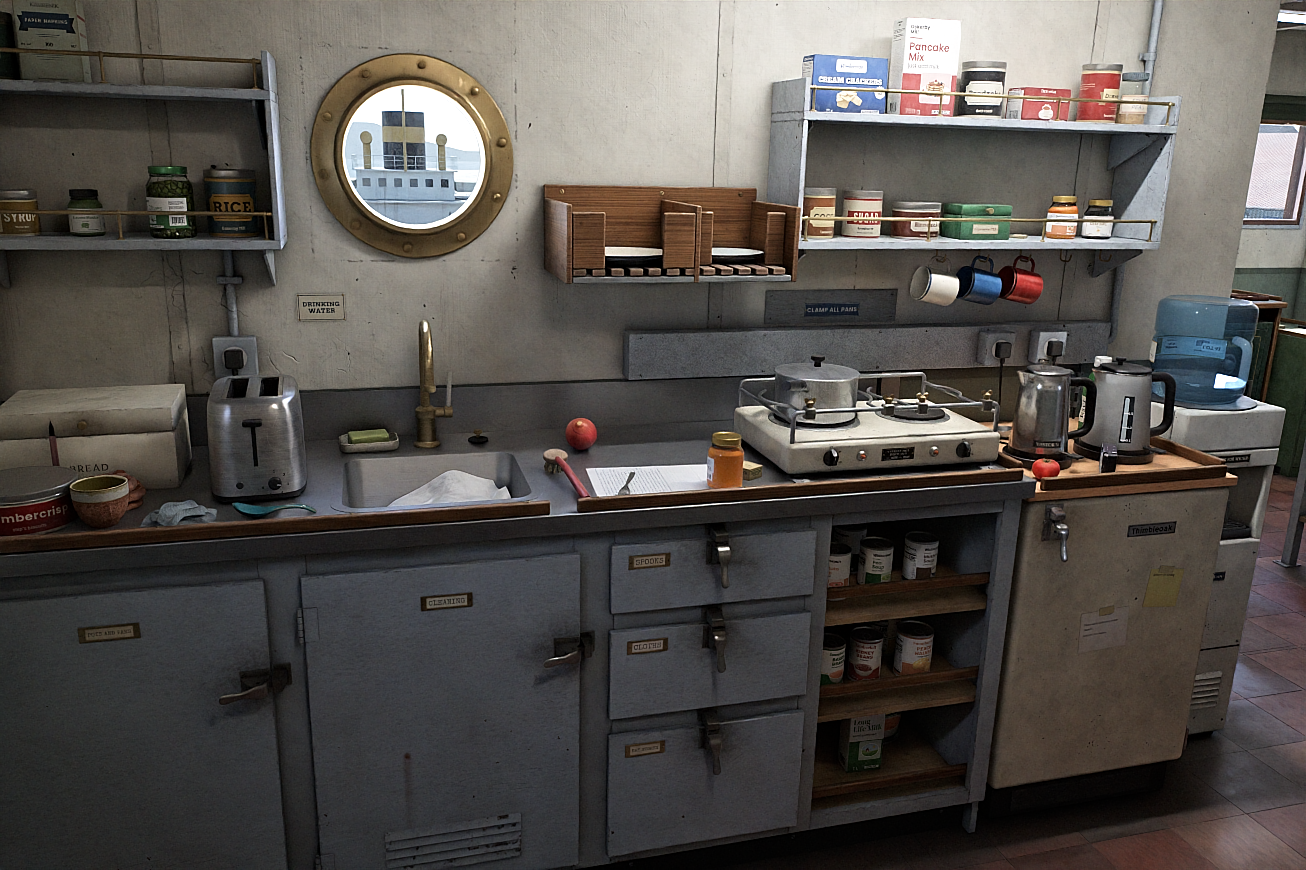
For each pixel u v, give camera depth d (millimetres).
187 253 2119
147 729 1772
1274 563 4125
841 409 2083
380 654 1855
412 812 1956
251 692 1758
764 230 2348
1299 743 2834
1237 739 2846
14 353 2079
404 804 1947
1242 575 2713
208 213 1943
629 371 2391
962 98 2412
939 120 2302
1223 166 2770
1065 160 2632
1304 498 4018
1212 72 2684
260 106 2035
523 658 1936
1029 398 2338
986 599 2269
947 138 2524
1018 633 2280
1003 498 2120
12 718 1704
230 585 1747
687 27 2280
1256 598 3784
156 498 1889
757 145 2395
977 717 2309
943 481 2073
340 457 2166
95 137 2019
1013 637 2285
